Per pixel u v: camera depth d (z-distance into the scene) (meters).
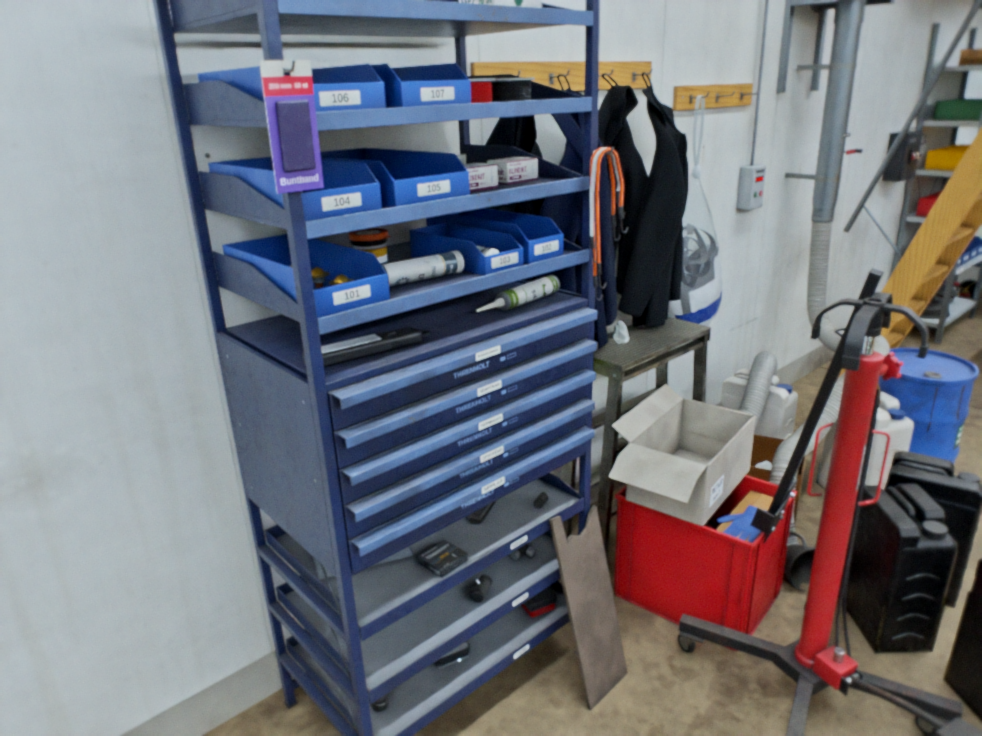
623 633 2.448
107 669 1.849
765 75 3.273
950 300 5.323
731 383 3.245
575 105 1.671
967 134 5.485
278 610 2.017
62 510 1.672
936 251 3.714
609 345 2.670
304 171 1.228
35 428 1.588
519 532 1.986
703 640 2.264
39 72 1.423
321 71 1.501
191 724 2.073
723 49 2.997
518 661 2.345
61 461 1.643
